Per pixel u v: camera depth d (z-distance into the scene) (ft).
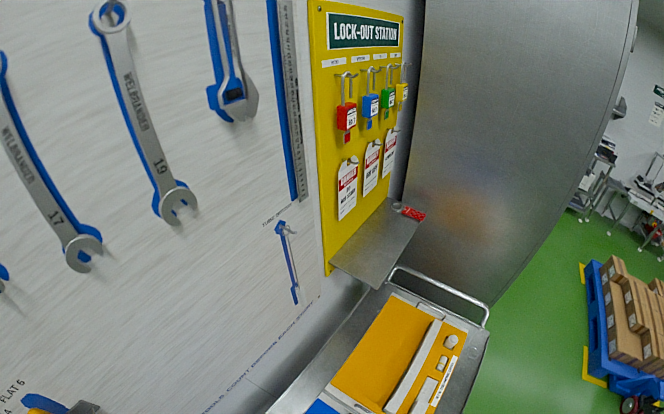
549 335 4.194
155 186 0.698
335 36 1.096
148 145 0.577
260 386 2.047
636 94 4.279
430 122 2.055
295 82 0.963
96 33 0.363
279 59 0.902
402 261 3.310
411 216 2.454
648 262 4.808
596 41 0.810
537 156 1.563
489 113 1.668
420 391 1.762
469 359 1.966
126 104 0.482
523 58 1.257
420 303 2.545
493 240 2.236
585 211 6.821
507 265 2.251
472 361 1.944
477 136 1.840
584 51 0.914
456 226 2.463
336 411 1.680
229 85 0.780
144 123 0.544
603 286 4.264
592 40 0.828
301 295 1.760
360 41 1.276
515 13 1.102
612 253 5.627
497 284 2.454
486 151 1.854
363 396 1.773
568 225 7.056
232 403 1.713
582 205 7.056
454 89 1.749
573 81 1.085
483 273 2.520
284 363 2.305
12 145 0.263
